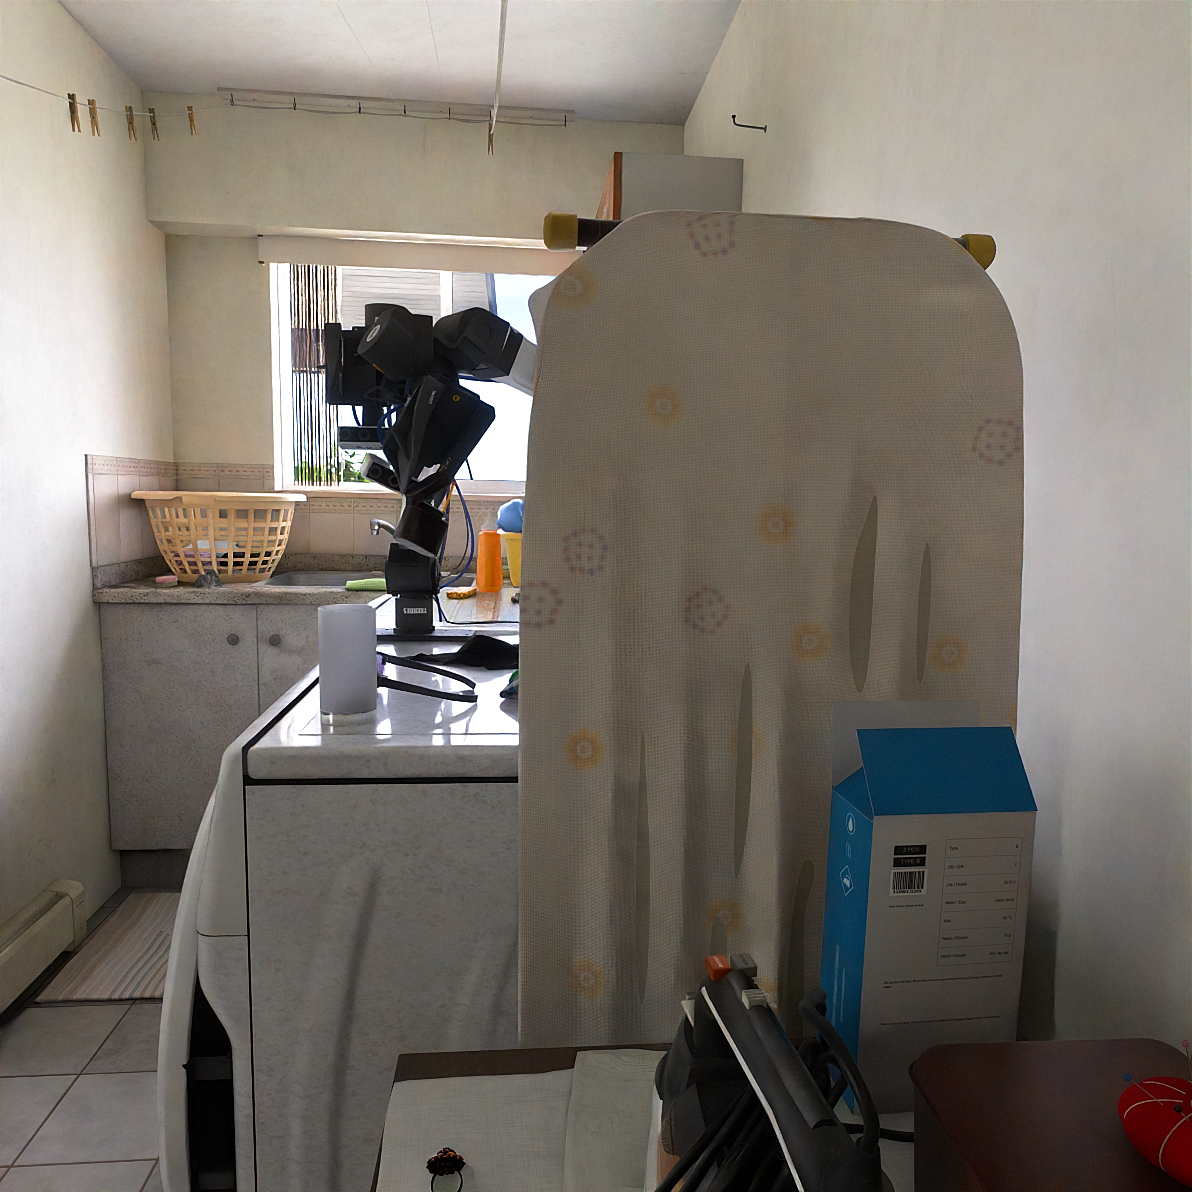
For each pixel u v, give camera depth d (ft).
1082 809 2.780
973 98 3.489
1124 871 2.587
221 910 2.793
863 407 2.633
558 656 2.595
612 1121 2.104
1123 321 2.613
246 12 7.502
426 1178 1.930
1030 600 3.071
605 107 9.189
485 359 3.422
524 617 2.575
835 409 2.638
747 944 2.704
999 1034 2.186
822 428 2.639
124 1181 5.039
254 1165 2.931
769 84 6.340
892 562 2.657
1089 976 2.739
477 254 9.821
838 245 2.599
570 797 2.635
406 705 3.316
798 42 5.689
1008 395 2.677
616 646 2.599
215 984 2.821
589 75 8.496
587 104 9.128
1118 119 2.643
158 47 8.134
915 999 2.136
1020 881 2.140
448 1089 2.222
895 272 2.624
